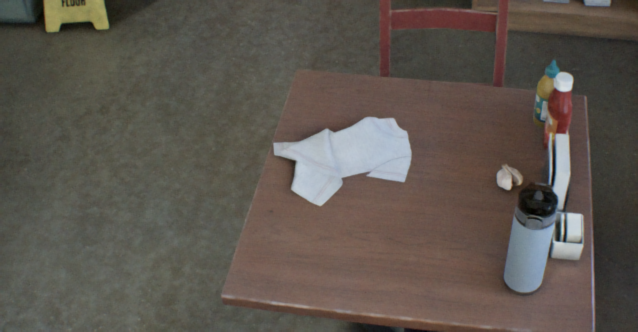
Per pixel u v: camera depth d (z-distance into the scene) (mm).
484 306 1763
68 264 2880
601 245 2848
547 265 1833
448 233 1914
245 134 3328
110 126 3395
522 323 1726
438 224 1935
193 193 3109
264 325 2677
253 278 1843
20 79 3650
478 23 2641
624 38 3689
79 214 3050
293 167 2086
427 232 1919
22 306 2749
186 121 3398
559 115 1991
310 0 3986
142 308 2738
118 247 2931
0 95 3576
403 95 2266
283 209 1987
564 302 1758
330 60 3646
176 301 2755
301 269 1857
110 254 2909
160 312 2724
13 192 3143
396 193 2010
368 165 2078
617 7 3668
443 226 1930
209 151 3267
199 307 2735
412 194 2006
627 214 2944
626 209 2962
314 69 3606
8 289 2803
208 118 3405
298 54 3685
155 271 2849
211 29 3849
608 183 3059
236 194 3097
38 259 2899
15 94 3575
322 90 2294
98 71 3662
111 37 3843
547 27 3722
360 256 1877
